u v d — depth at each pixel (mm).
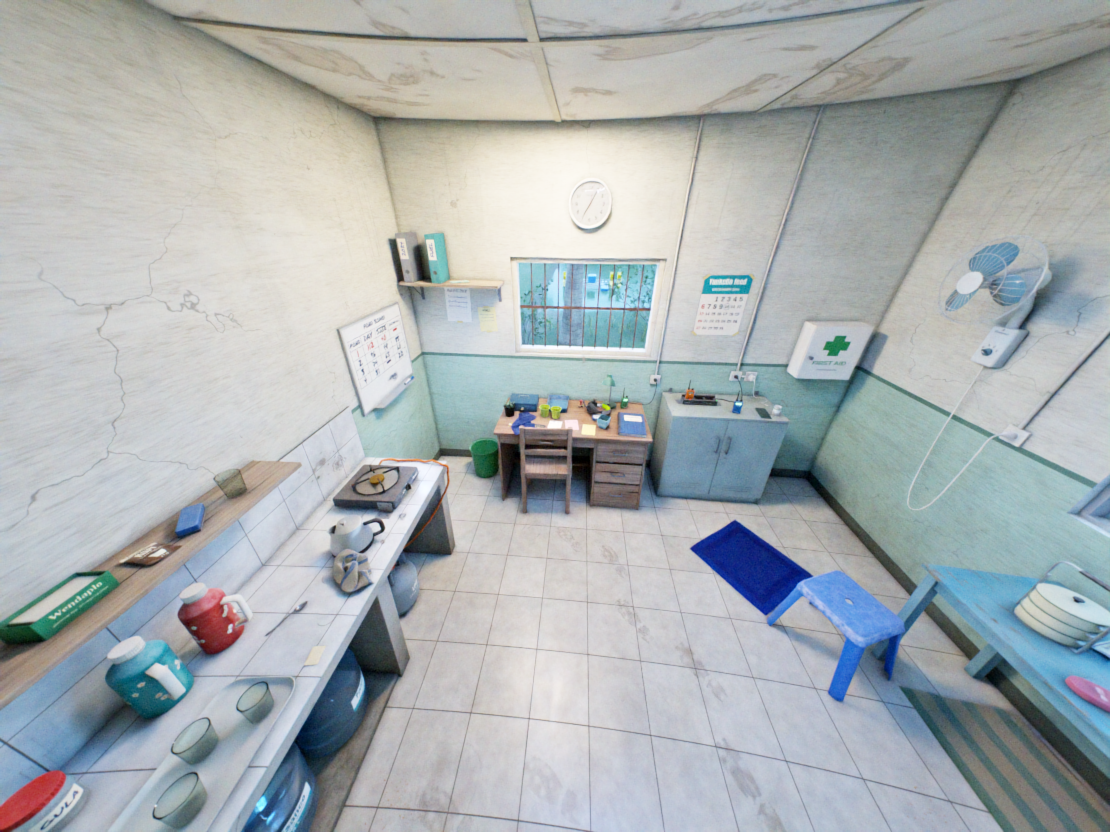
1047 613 1596
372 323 2422
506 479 3224
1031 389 1960
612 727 1847
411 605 2343
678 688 1989
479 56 1432
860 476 2889
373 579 1631
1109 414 1737
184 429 1370
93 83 1171
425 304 2994
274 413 1719
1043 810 1762
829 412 3156
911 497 2500
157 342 1285
